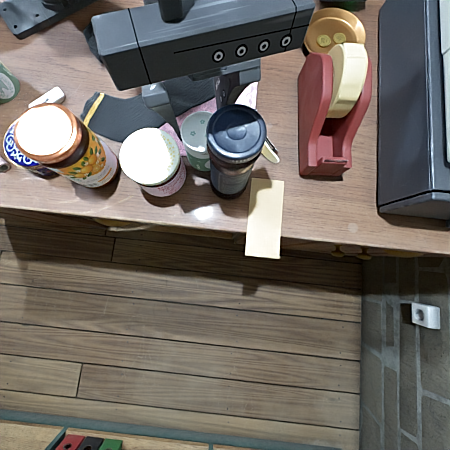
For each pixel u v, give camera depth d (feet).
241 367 3.823
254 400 3.751
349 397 3.766
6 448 3.339
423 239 1.126
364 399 3.647
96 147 0.927
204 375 3.802
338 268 4.073
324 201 1.151
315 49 1.253
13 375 3.784
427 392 2.646
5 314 3.924
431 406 2.580
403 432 2.898
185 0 0.430
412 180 0.938
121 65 0.423
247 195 1.154
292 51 1.277
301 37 0.480
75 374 3.792
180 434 3.580
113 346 3.859
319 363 3.839
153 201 1.146
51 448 3.088
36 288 3.990
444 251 1.118
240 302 3.977
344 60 0.872
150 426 3.675
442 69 0.914
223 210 1.142
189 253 4.096
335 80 0.932
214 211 1.141
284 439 3.669
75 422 3.594
